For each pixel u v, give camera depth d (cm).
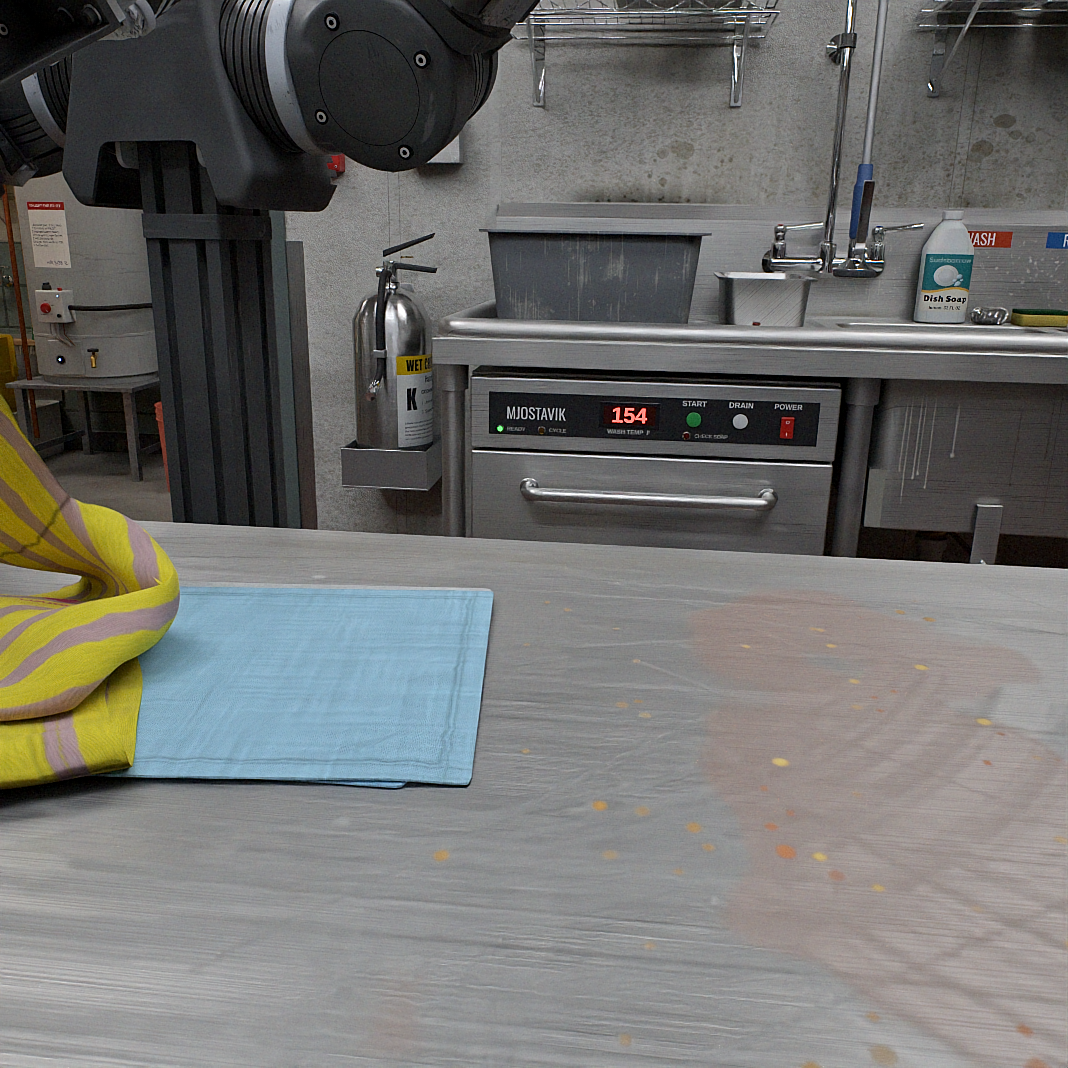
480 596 47.0
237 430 69.9
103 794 30.7
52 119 66.1
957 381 156.9
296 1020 22.0
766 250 210.0
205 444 70.5
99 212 404.9
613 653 41.8
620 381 159.6
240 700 36.2
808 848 28.6
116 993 22.7
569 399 161.2
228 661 39.5
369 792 31.1
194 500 72.2
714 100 206.6
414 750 32.9
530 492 161.3
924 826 29.8
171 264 67.4
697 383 158.4
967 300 202.5
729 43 203.2
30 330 475.5
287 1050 21.2
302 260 226.4
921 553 193.1
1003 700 38.1
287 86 59.1
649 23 202.4
